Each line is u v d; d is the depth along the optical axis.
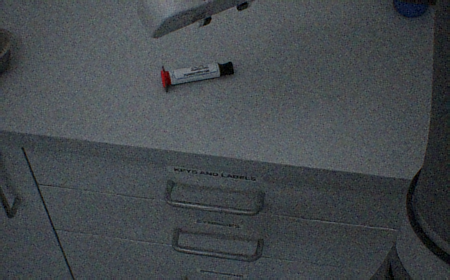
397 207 1.242
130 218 1.392
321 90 1.208
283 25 1.270
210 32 1.266
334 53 1.241
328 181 1.166
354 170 1.140
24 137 1.193
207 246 1.431
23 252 1.563
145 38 1.264
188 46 1.254
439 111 0.474
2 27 1.282
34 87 1.223
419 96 1.199
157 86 1.218
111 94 1.213
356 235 1.326
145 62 1.241
